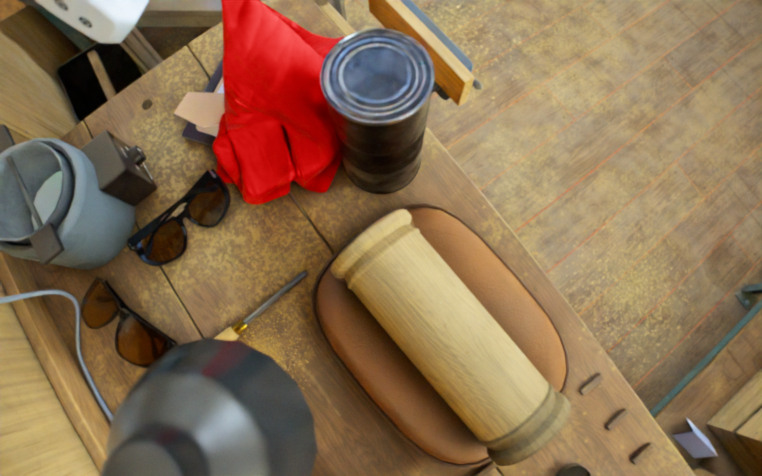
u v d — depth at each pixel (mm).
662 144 1392
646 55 1463
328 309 463
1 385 403
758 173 1371
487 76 1439
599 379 494
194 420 180
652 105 1421
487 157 1381
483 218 541
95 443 449
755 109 1422
